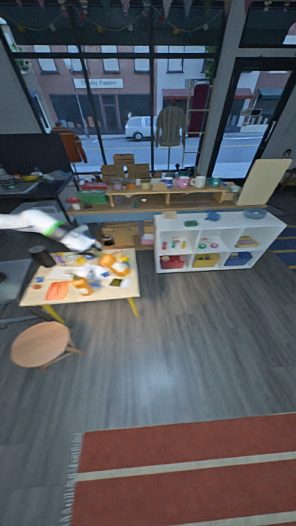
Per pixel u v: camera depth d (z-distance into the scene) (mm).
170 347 1275
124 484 801
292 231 2503
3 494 786
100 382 1112
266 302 1571
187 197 1694
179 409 1007
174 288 1709
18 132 2867
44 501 771
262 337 1326
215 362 1195
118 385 1099
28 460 863
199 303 1570
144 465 844
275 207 3148
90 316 1479
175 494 779
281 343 1290
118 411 1002
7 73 2334
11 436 928
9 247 2273
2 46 2151
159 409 1007
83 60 2305
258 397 1046
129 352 1251
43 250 1136
